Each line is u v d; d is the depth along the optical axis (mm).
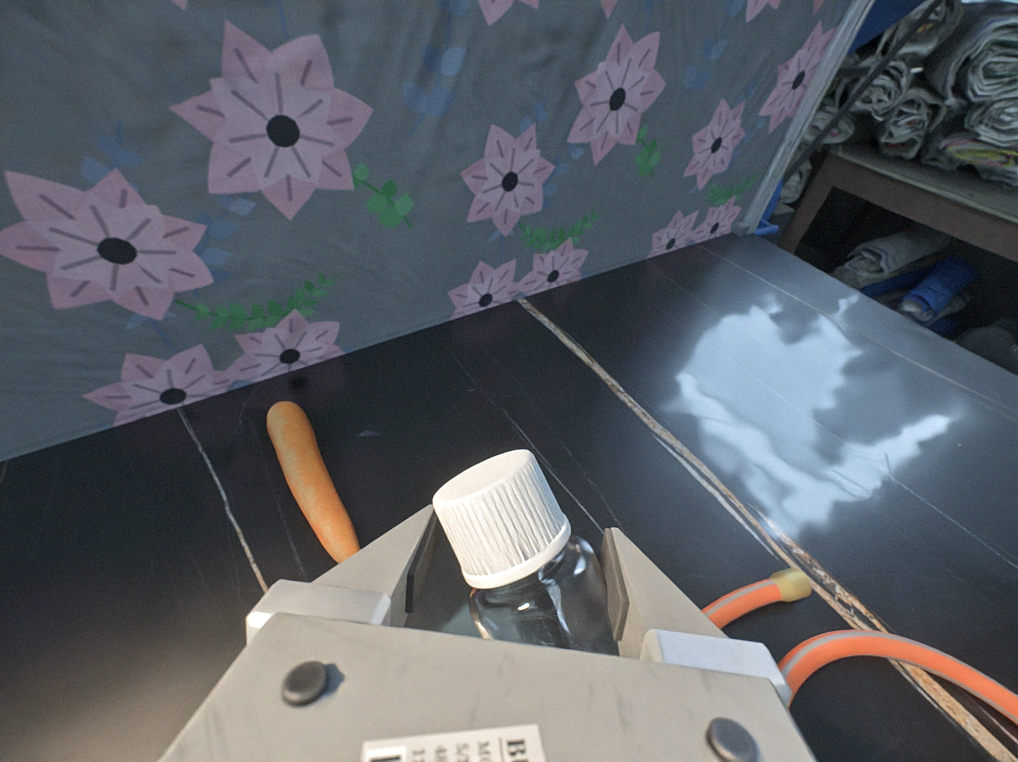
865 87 1133
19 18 256
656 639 93
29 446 398
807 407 534
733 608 350
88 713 288
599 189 575
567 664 74
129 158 313
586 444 465
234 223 372
